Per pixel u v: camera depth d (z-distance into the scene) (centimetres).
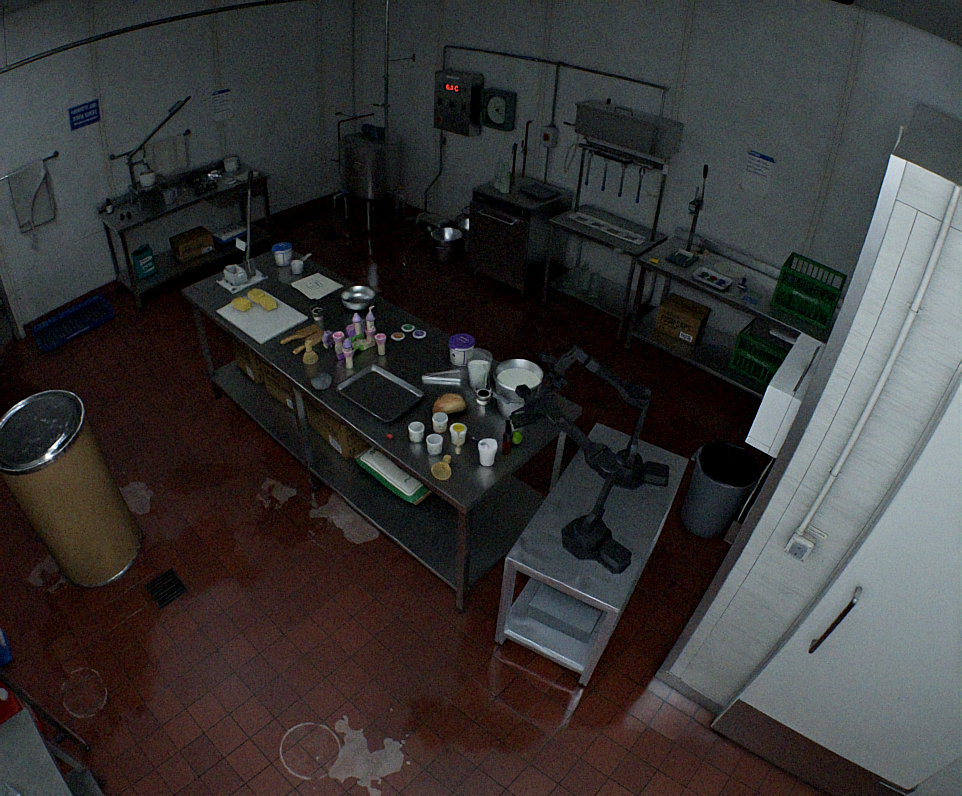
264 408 358.5
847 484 153.9
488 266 521.0
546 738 232.2
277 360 288.8
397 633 269.9
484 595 290.5
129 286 469.6
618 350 466.0
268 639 259.3
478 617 280.3
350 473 322.4
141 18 391.3
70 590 259.3
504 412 264.4
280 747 217.5
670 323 445.2
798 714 193.3
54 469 220.9
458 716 238.8
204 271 533.4
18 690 155.0
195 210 535.8
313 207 651.9
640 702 246.5
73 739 184.7
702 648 226.8
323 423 331.7
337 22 552.7
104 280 486.0
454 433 246.2
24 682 209.6
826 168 351.8
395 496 312.1
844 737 181.1
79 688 217.3
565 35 431.4
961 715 139.0
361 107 621.8
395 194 582.1
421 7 504.4
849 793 190.3
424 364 293.1
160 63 430.2
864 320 132.2
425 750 224.7
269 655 252.7
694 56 375.1
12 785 119.2
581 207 490.5
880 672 159.2
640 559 227.3
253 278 349.2
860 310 131.9
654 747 228.4
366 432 253.3
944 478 123.6
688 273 404.3
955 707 140.2
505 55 470.0
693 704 244.9
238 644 254.7
